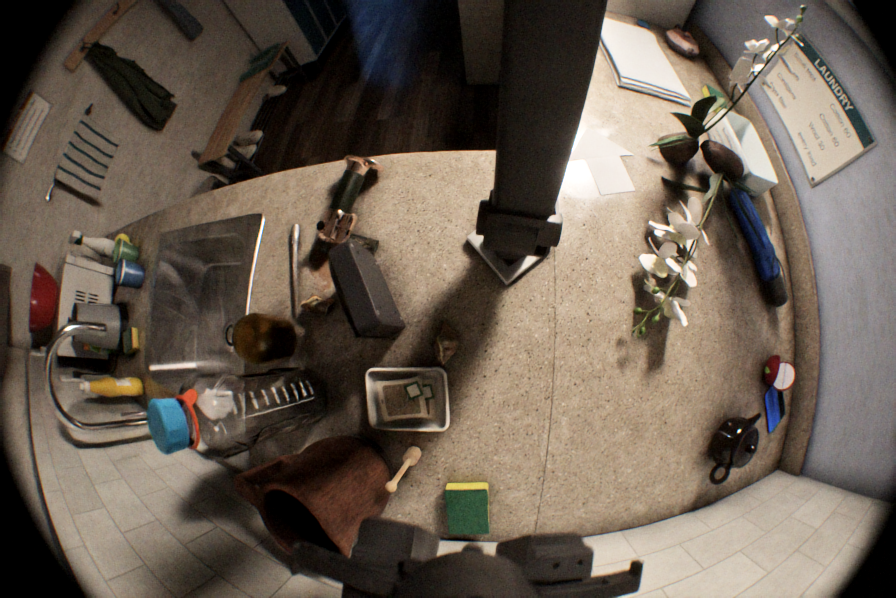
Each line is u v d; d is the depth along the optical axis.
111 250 0.457
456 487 0.317
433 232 0.395
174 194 1.036
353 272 0.295
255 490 0.193
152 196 0.870
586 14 0.080
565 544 0.095
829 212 0.189
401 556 0.093
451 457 0.339
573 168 0.395
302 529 0.210
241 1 0.806
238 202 0.452
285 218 0.428
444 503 0.327
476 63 1.348
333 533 0.170
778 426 0.269
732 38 0.286
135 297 0.466
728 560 0.122
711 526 0.209
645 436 0.316
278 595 0.132
